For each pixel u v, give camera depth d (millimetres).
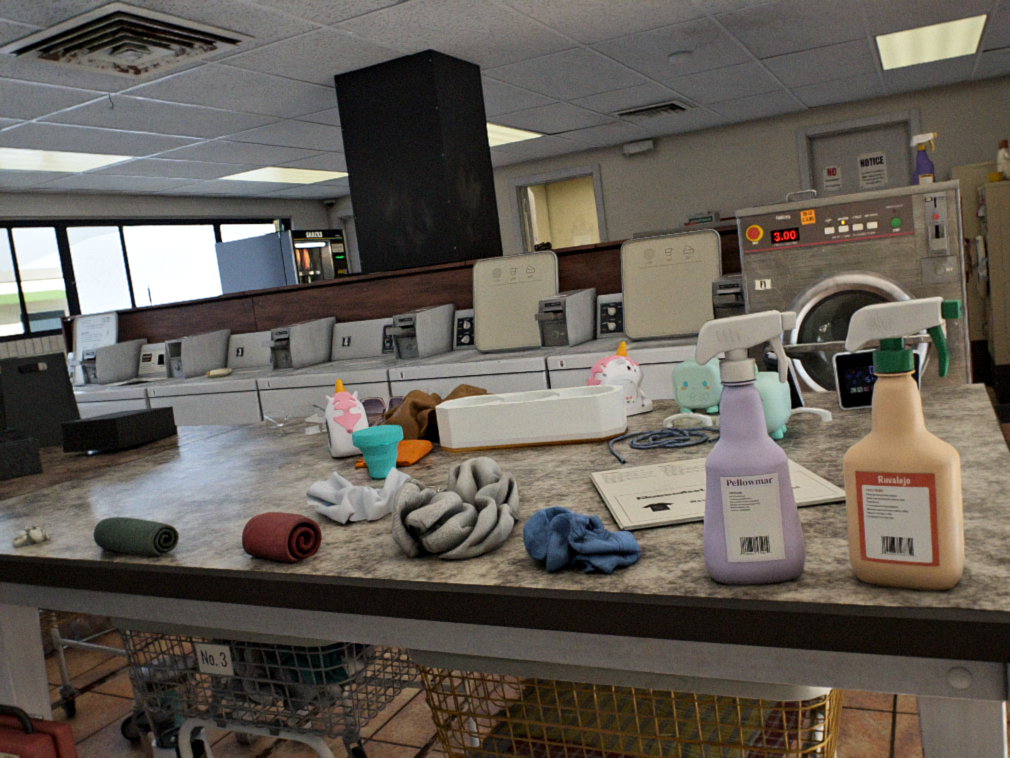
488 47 3908
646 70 4837
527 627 916
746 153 7364
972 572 800
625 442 1566
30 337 6202
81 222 6638
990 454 1182
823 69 5408
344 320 4301
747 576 833
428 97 3859
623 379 1810
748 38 4359
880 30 4512
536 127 6359
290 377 3667
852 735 2103
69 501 1661
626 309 3511
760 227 2781
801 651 904
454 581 959
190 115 4496
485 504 1081
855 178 7094
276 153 6008
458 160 3984
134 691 2506
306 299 4383
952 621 728
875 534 782
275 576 1068
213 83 3915
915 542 762
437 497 1074
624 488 1224
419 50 3823
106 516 1492
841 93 6405
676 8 3658
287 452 1901
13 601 1511
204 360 4424
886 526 774
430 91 3850
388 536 1164
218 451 2030
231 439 2189
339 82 4049
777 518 820
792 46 4662
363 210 4109
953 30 4708
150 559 1193
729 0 3627
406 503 1072
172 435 2425
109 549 1255
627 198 7886
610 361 1818
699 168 7558
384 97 3957
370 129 4018
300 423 2317
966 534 898
